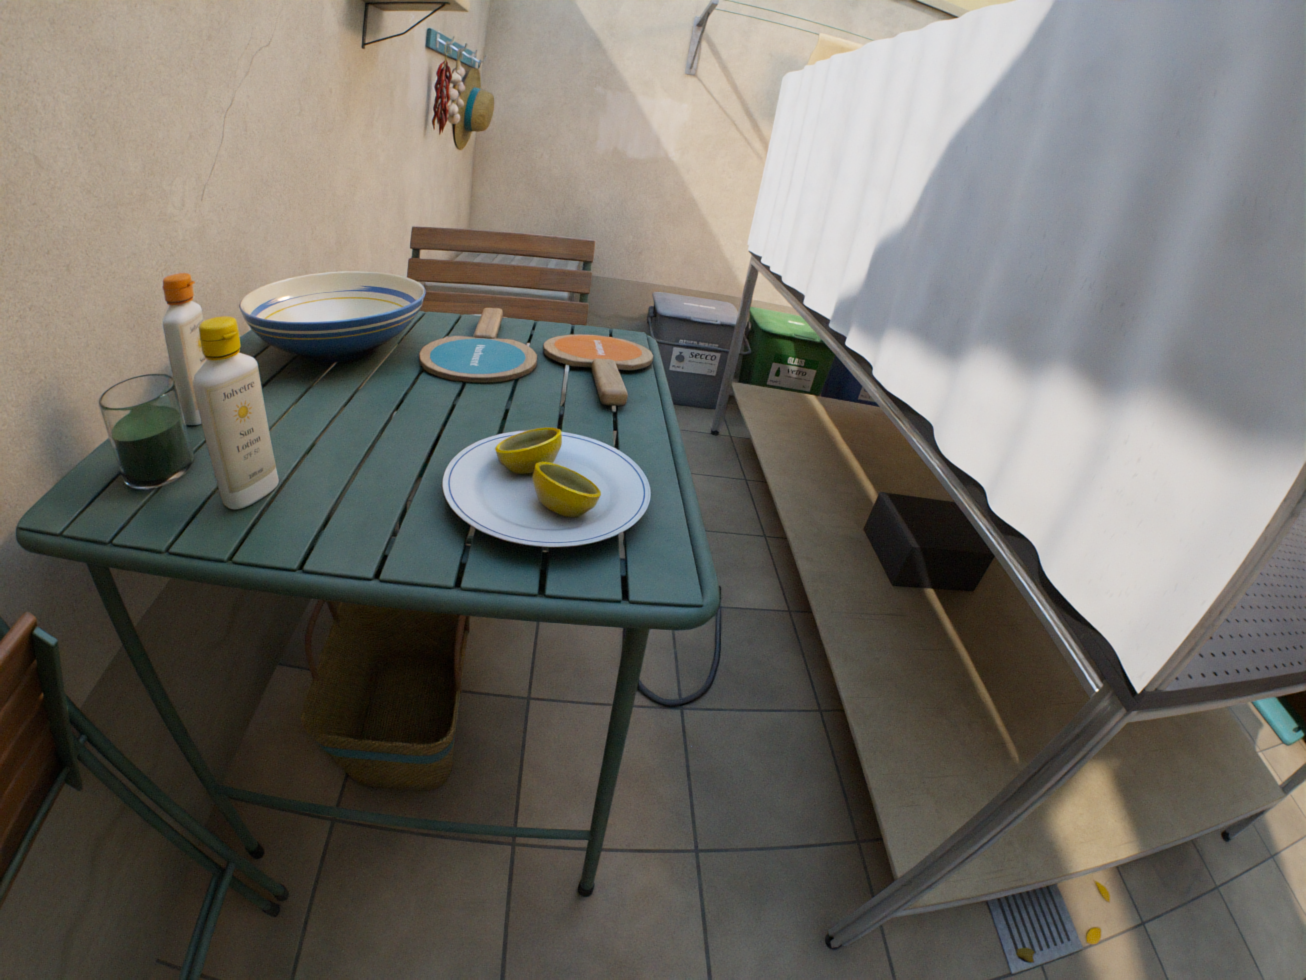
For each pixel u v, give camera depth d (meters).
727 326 2.303
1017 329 0.565
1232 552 0.300
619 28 1.971
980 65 0.601
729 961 0.776
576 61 2.042
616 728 0.601
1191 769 0.898
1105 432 0.443
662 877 0.894
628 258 2.555
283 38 0.723
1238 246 0.287
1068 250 0.486
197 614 0.798
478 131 1.972
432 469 0.559
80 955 0.409
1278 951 0.666
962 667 1.115
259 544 0.426
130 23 0.401
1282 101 0.221
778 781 1.091
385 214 1.423
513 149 2.240
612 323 2.730
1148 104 0.348
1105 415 0.448
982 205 0.640
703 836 0.971
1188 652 0.349
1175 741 0.966
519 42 1.977
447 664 1.196
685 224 2.475
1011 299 0.569
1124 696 0.392
